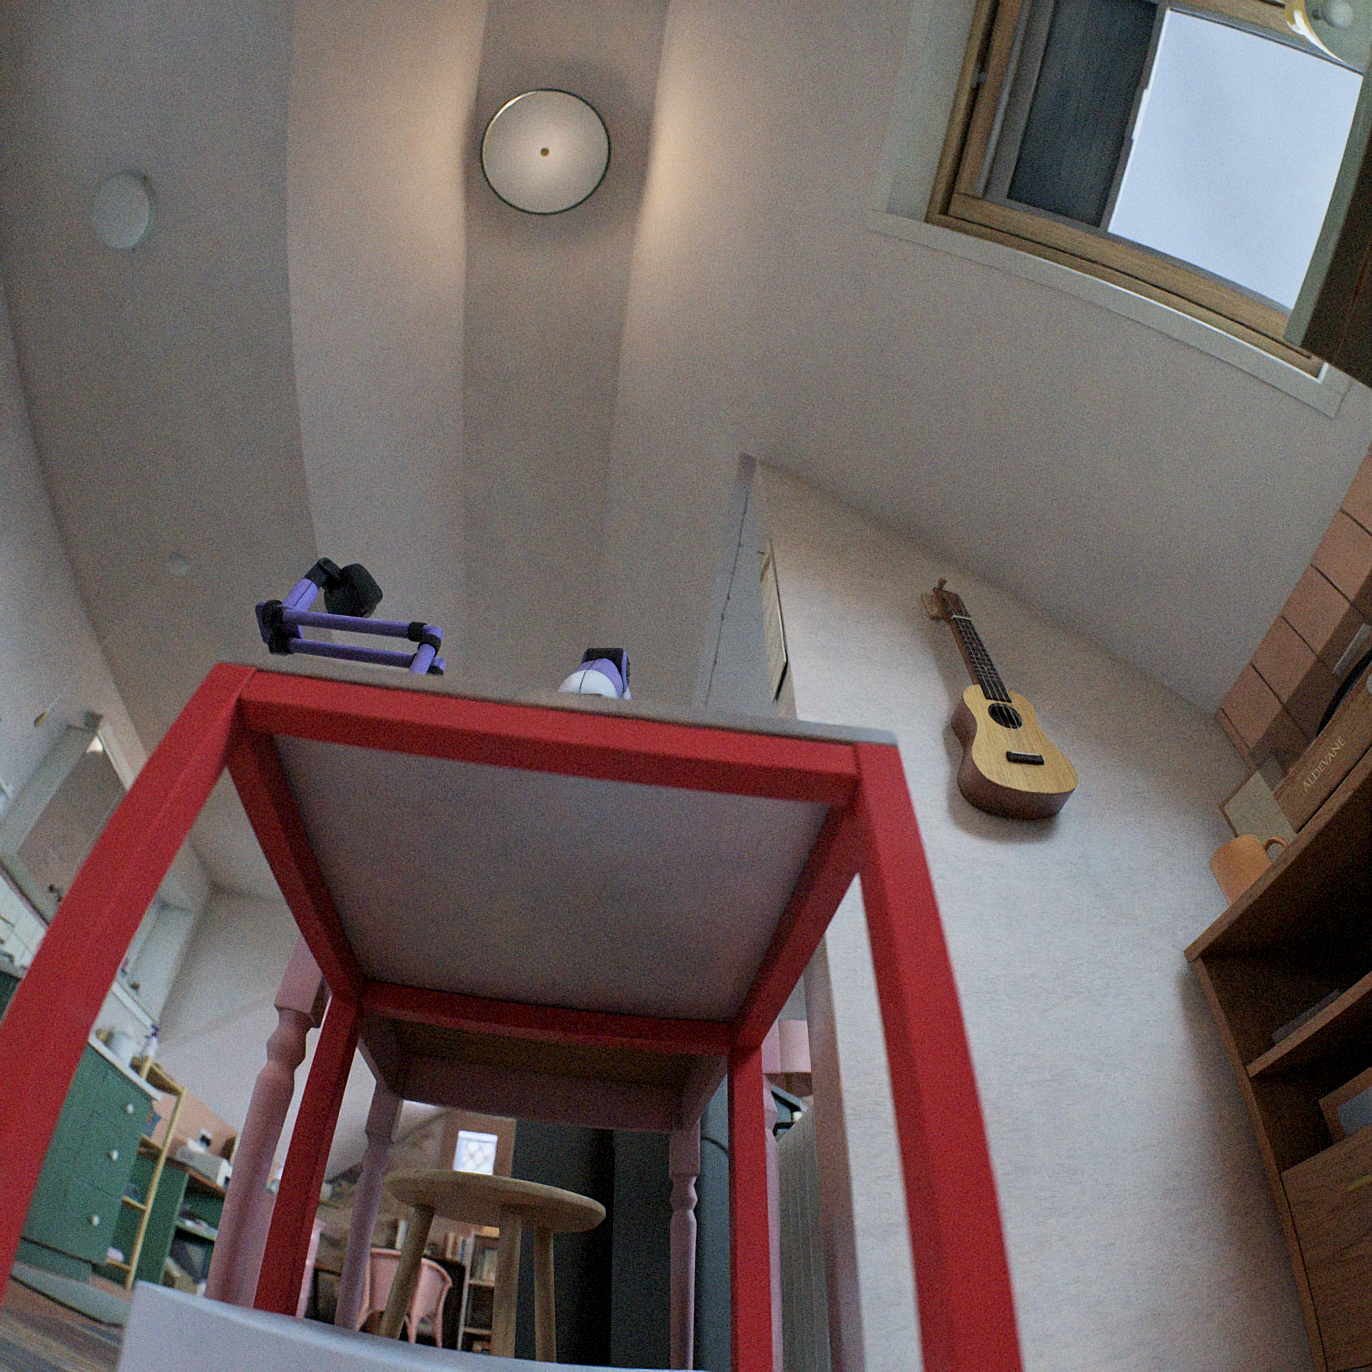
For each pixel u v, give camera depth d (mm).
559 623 2767
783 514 1676
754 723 472
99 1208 1614
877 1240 561
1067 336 1257
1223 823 1085
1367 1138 468
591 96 1603
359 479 2101
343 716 419
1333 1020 577
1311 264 387
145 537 2066
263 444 1890
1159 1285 513
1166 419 1191
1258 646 1223
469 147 1672
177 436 1845
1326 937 824
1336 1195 475
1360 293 377
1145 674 1415
